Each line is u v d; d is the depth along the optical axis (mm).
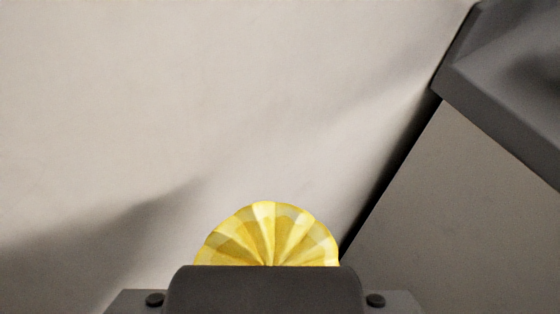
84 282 234
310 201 419
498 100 333
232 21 159
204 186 244
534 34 407
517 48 386
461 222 450
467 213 435
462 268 485
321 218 507
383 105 349
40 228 174
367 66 271
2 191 146
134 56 141
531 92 345
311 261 156
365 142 394
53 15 112
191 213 259
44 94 128
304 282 92
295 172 328
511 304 443
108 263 236
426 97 419
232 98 197
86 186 174
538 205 356
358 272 741
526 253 393
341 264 790
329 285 92
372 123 365
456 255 483
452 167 423
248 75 192
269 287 90
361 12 216
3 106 122
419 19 270
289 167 312
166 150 193
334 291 90
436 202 470
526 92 344
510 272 422
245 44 174
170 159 200
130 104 156
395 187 523
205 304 85
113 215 203
